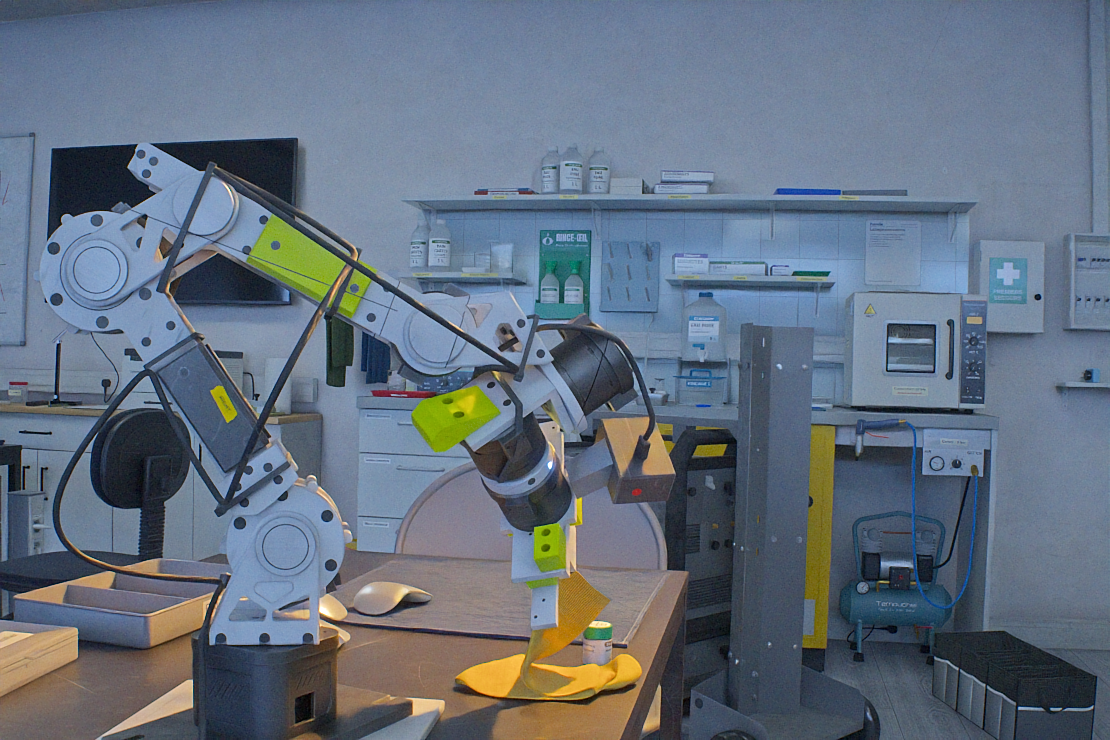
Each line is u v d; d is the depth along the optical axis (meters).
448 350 0.774
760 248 4.276
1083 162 4.037
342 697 0.852
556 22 4.444
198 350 0.741
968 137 4.124
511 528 0.879
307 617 0.798
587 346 0.817
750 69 4.290
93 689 0.895
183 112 4.776
